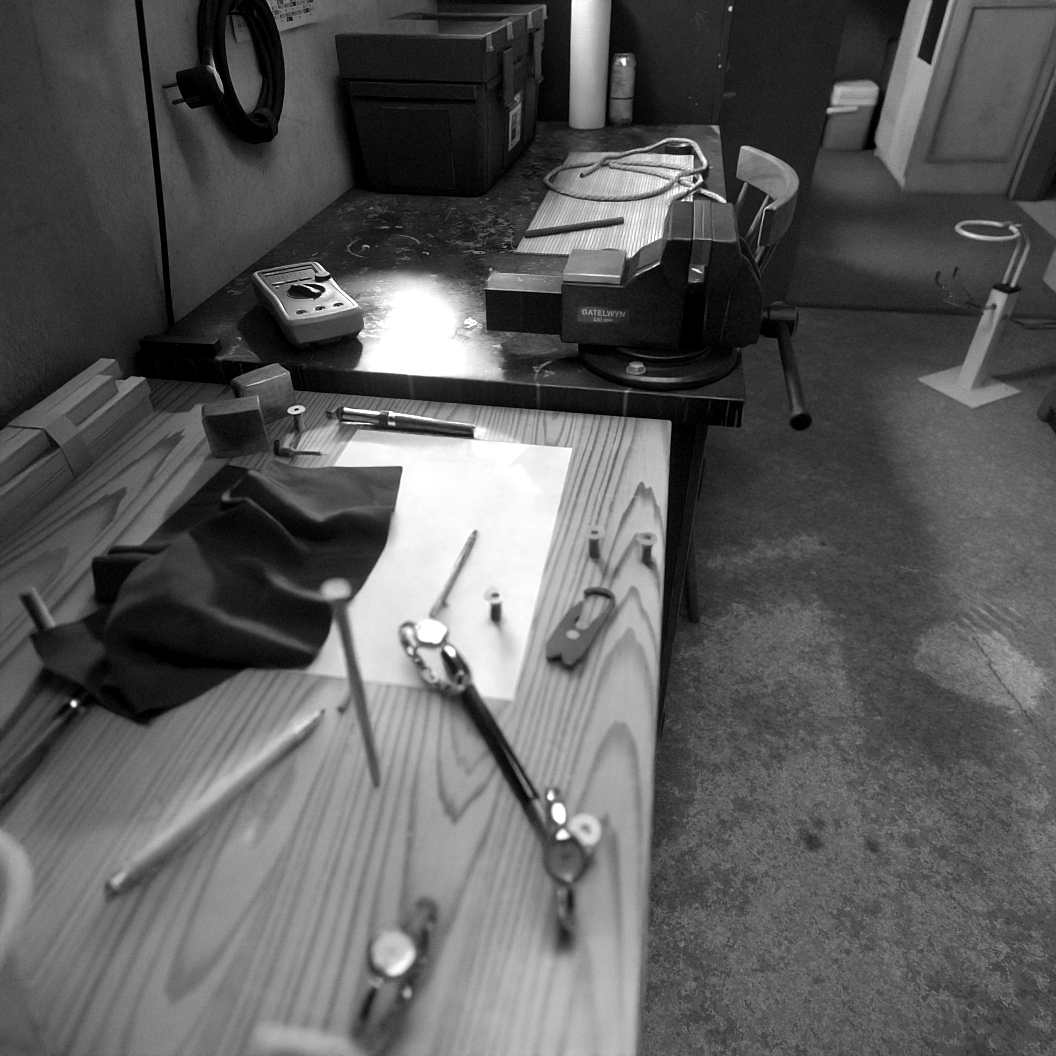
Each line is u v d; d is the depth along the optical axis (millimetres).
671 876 1139
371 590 561
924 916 1093
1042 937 1072
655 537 573
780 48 2286
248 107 1011
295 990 353
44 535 616
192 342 810
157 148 783
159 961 363
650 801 426
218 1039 338
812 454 2033
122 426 732
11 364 679
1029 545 1732
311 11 1148
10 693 490
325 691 488
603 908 380
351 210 1223
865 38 4761
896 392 2294
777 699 1395
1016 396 2267
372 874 394
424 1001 348
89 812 424
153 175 840
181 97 875
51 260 712
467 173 1247
